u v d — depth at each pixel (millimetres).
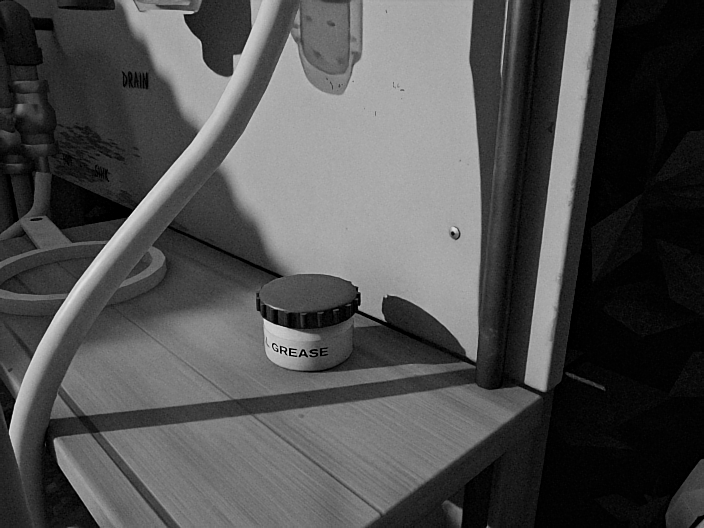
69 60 739
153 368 345
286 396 317
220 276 490
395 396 318
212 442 279
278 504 240
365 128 375
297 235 457
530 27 260
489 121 306
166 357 358
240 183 502
